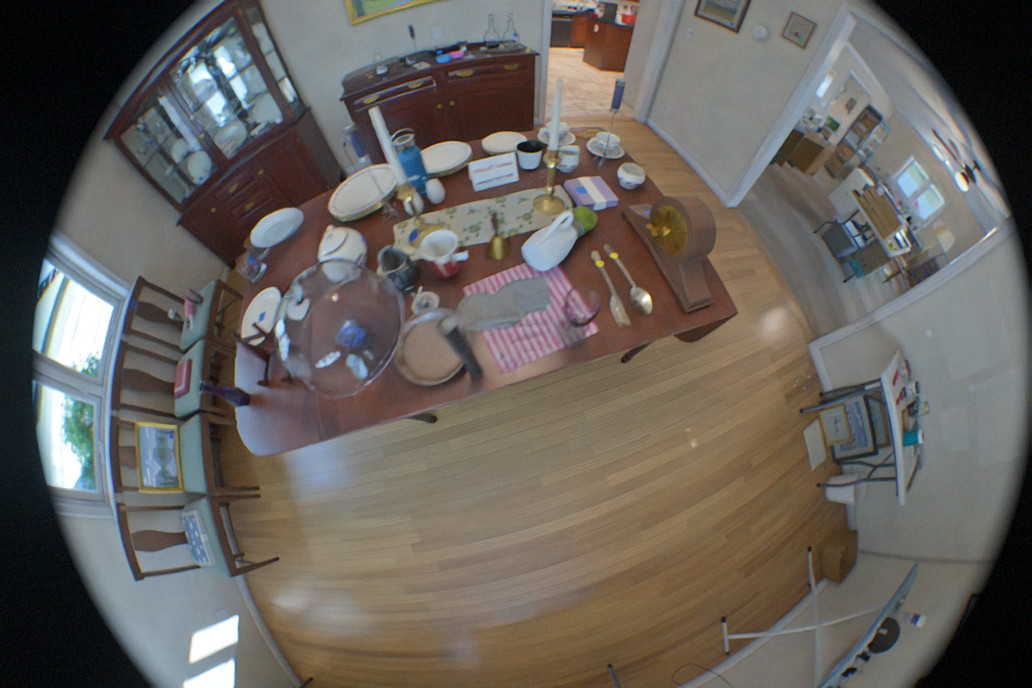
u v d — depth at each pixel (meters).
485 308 0.633
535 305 0.640
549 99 2.227
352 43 0.752
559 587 1.096
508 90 1.333
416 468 1.239
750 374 1.411
